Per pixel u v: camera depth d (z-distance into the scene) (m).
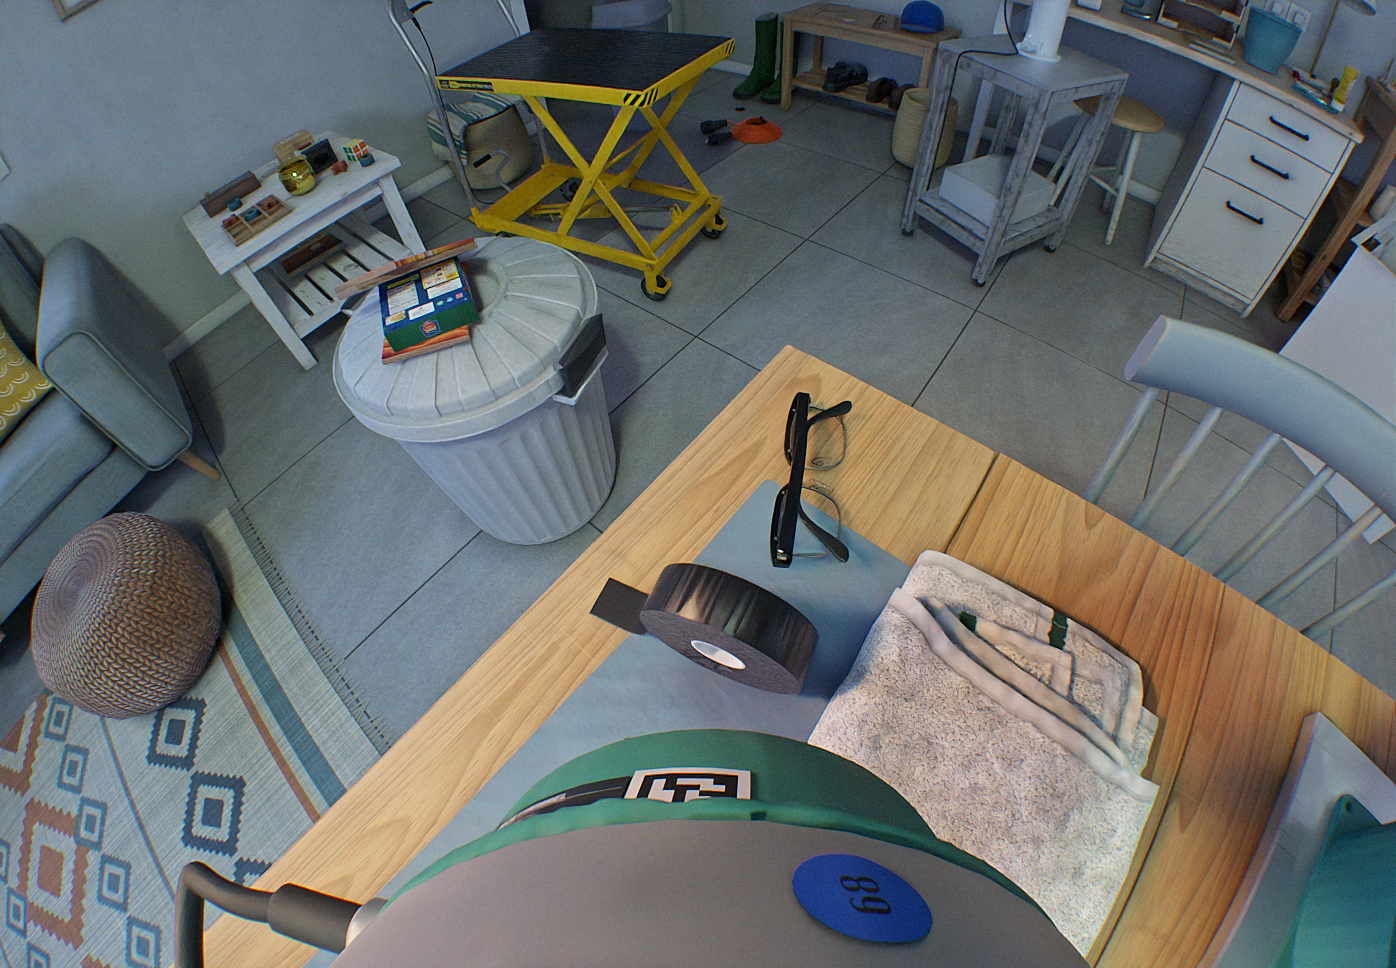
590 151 2.325
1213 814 0.203
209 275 1.696
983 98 1.660
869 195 1.947
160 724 0.918
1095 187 1.963
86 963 0.553
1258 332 1.413
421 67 1.374
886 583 0.308
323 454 1.366
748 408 0.397
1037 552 0.311
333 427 1.423
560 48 1.382
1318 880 0.146
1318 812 0.174
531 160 2.212
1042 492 0.336
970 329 1.481
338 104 1.769
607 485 1.164
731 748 0.075
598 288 1.699
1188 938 0.168
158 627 0.847
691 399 1.390
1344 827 0.159
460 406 0.736
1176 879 0.188
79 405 0.929
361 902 0.217
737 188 2.026
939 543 0.321
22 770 0.797
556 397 0.823
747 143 2.267
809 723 0.265
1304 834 0.170
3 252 0.932
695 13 2.750
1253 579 0.951
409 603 1.097
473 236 1.960
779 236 1.808
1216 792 0.209
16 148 0.975
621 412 1.380
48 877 0.652
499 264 0.857
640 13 1.955
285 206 1.317
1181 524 1.059
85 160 1.177
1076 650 0.257
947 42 1.281
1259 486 1.087
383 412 0.749
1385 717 0.198
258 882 0.218
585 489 1.073
